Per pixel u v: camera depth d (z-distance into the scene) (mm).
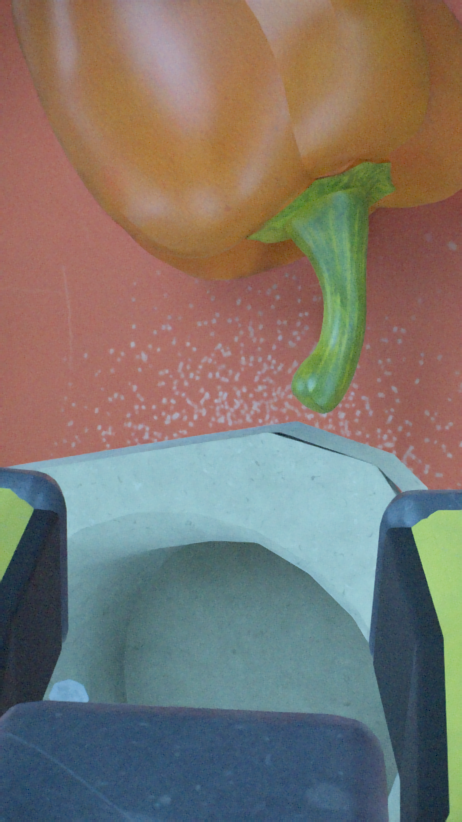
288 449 316
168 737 97
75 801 92
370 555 314
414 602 175
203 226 288
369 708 369
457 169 317
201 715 99
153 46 282
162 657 385
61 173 375
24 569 176
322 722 99
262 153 284
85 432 385
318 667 372
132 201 290
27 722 97
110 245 374
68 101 290
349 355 313
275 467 317
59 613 191
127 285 375
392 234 352
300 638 372
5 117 378
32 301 383
